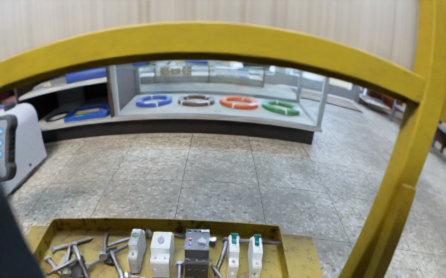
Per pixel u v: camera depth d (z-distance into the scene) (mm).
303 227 943
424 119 174
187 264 558
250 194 1060
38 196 1085
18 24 162
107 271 606
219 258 617
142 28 156
